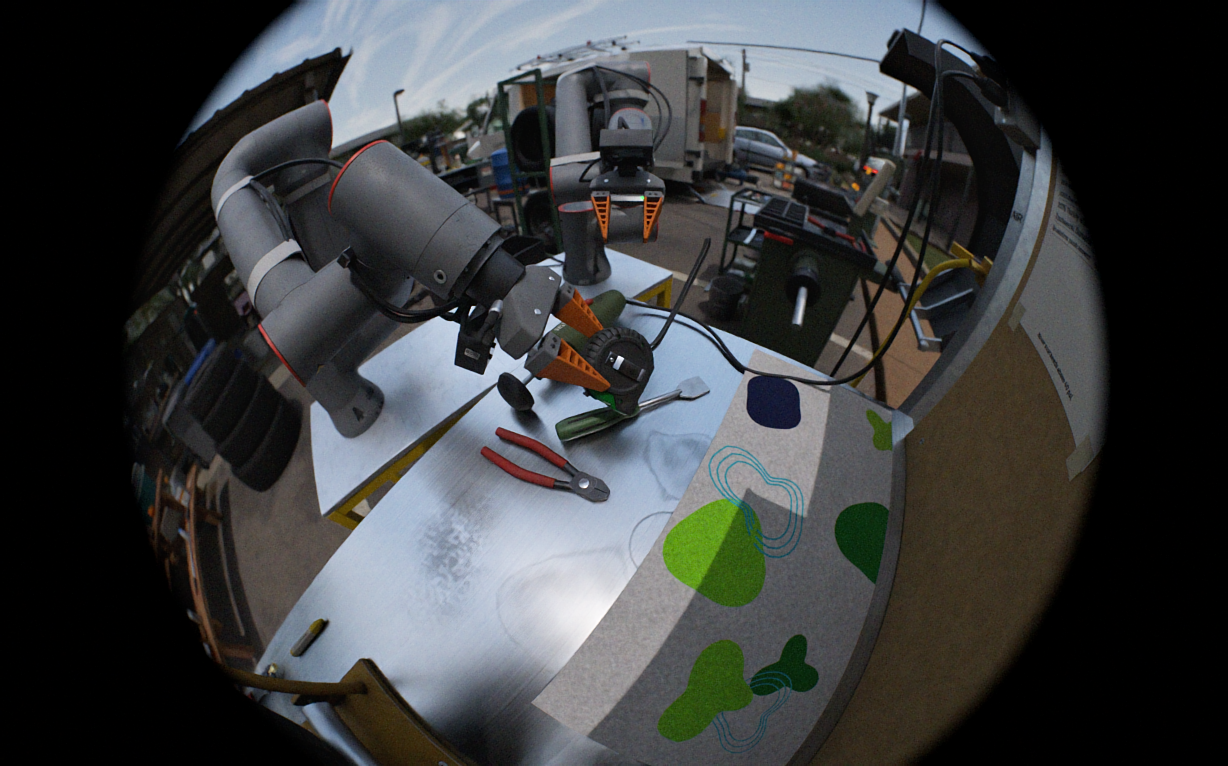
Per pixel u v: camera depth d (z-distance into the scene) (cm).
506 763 9.0
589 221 68.3
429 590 21.9
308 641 11.9
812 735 8.6
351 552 23.0
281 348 13.7
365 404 48.0
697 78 238.9
